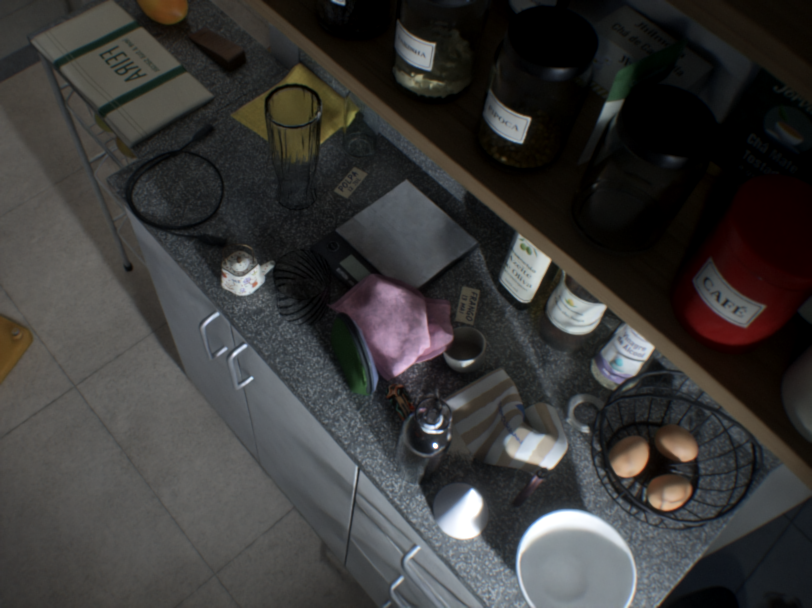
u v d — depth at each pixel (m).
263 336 1.108
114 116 1.361
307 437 1.240
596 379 1.077
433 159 0.790
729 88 0.762
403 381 1.074
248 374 1.323
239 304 1.135
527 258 1.031
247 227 1.206
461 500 0.926
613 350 1.011
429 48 0.737
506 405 1.002
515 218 0.738
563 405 1.058
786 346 0.661
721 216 0.604
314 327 1.116
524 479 1.005
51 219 2.305
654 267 0.702
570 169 0.759
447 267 1.153
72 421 1.983
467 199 1.212
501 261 1.176
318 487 1.411
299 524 1.854
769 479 1.031
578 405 1.058
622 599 0.883
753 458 0.920
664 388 1.017
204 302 1.267
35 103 2.542
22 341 2.063
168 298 1.509
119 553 1.816
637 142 0.600
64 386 2.032
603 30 0.765
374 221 1.190
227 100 1.399
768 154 0.690
